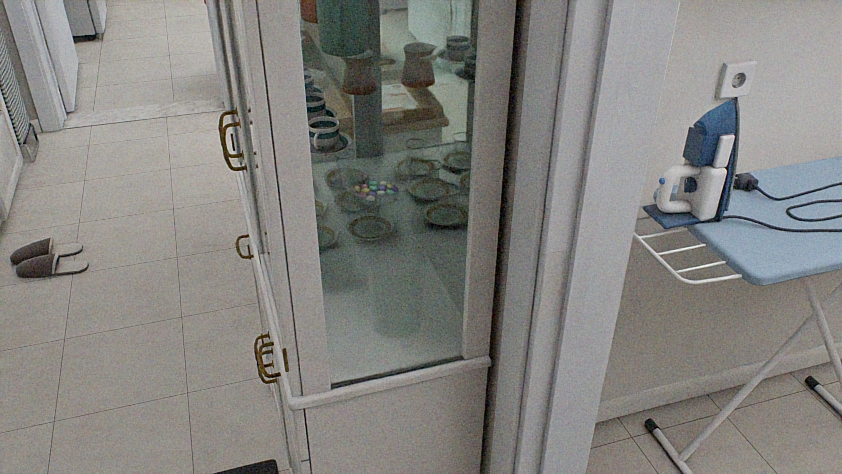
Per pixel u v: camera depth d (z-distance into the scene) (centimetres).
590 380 129.2
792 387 240.0
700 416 229.2
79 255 300.2
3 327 262.4
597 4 90.0
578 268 111.7
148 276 288.5
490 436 150.2
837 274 227.5
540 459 137.2
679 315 213.9
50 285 283.2
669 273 202.6
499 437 140.3
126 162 368.5
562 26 91.9
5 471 209.9
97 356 250.1
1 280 285.7
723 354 231.2
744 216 162.6
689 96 171.6
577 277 112.6
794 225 159.6
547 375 124.8
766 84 177.0
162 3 602.6
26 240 309.2
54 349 252.9
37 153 376.2
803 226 159.2
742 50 169.2
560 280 113.4
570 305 115.5
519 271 116.9
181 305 273.5
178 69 477.2
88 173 358.7
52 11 408.4
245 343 256.1
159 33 538.2
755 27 166.9
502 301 130.5
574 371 126.5
